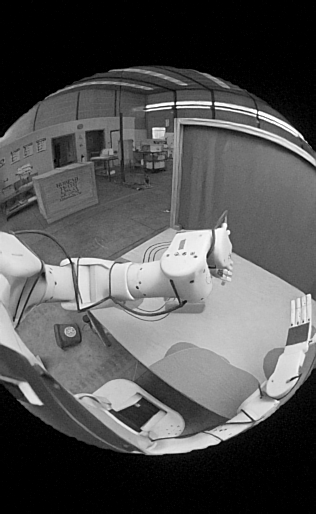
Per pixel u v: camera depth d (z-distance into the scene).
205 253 0.290
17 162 4.024
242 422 0.154
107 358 1.169
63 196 2.905
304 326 0.270
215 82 7.795
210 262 0.337
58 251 2.226
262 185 0.678
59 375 0.992
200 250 0.285
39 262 0.222
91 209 3.308
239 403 0.367
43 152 4.690
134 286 0.344
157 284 0.321
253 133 0.514
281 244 0.744
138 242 2.362
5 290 0.134
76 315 1.464
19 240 0.224
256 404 0.194
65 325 1.289
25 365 0.066
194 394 0.430
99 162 9.478
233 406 0.363
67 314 1.464
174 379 0.480
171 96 15.786
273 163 0.570
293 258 0.714
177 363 0.527
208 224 1.046
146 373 1.086
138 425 0.329
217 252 0.311
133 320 0.668
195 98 14.032
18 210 3.843
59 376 0.985
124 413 0.376
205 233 0.310
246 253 0.940
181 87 12.781
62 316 1.441
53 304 1.539
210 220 1.021
